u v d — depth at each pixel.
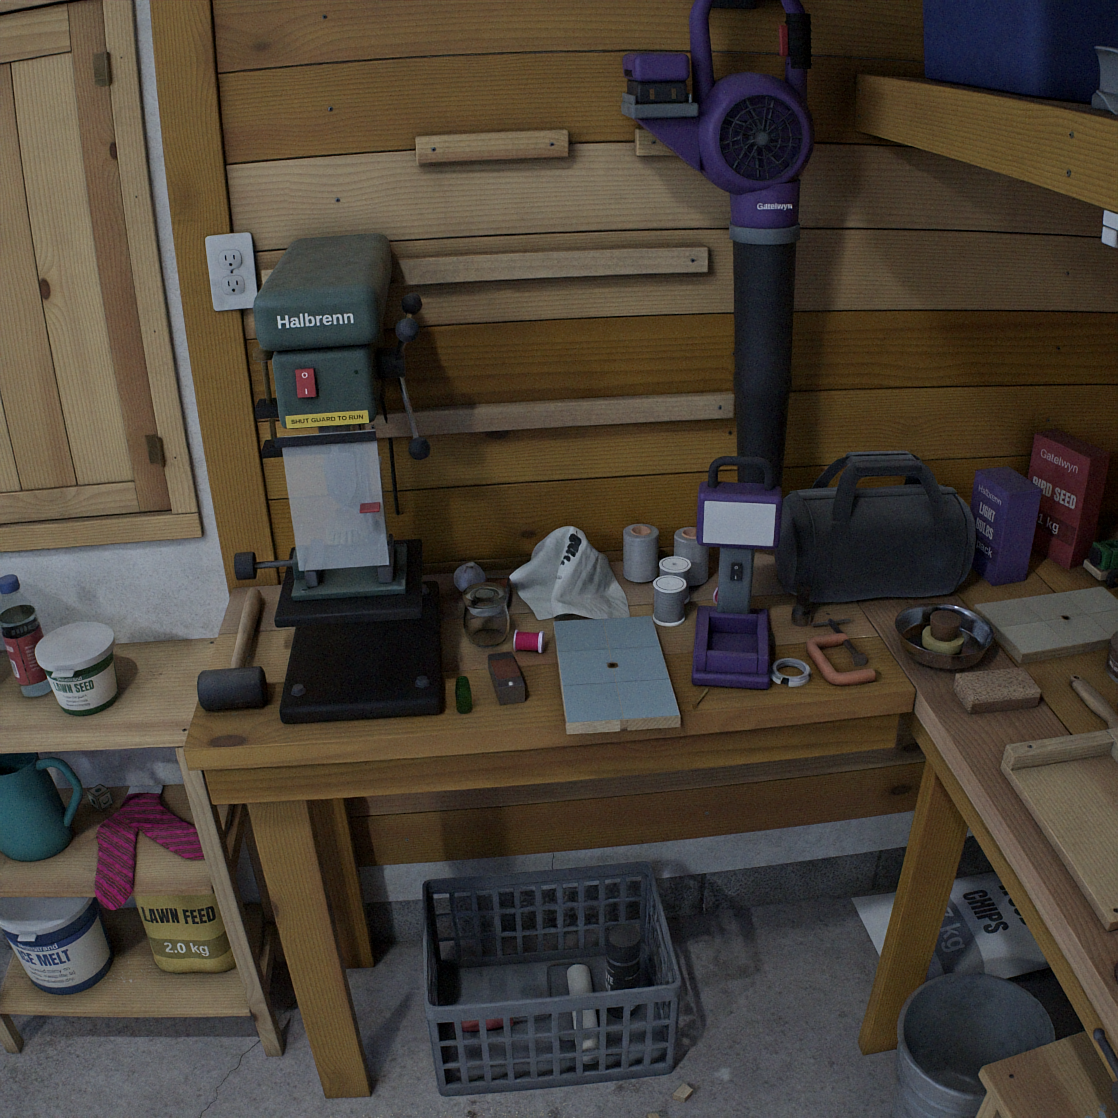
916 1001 1.746
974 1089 1.802
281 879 1.593
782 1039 1.969
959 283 1.669
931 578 1.640
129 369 1.612
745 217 1.467
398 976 2.148
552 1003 1.772
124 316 1.573
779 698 1.455
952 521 1.615
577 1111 1.842
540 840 2.111
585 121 1.501
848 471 1.614
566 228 1.572
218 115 1.429
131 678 1.727
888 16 1.460
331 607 1.373
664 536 1.826
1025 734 1.354
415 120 1.475
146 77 1.414
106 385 1.625
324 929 1.651
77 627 1.665
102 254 1.525
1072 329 1.725
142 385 1.627
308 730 1.414
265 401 1.327
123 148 1.444
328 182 1.503
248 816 1.987
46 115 1.421
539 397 1.691
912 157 1.566
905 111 1.337
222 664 1.562
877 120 1.435
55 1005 1.860
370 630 1.587
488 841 2.099
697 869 2.221
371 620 1.367
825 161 1.559
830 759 2.097
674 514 1.809
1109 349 1.749
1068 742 1.268
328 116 1.458
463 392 1.674
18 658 1.632
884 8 1.453
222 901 1.744
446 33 1.422
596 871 2.068
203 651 1.801
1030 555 1.809
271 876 1.588
